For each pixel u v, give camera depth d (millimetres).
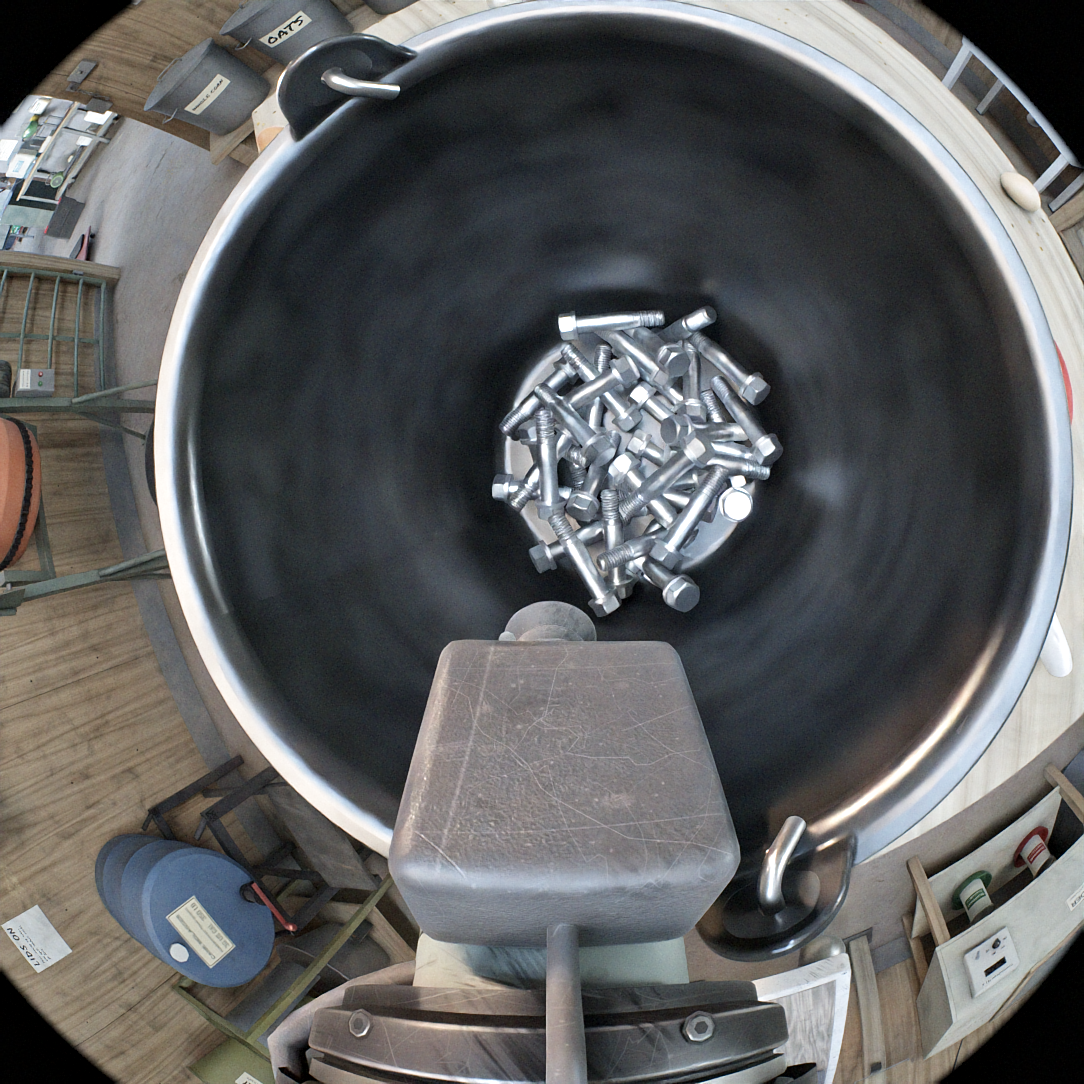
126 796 1232
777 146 111
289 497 198
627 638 283
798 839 99
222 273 136
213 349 149
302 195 136
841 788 108
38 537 970
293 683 164
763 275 197
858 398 178
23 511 778
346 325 204
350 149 129
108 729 1298
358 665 192
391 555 248
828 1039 228
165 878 778
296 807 1273
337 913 1497
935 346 111
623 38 88
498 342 308
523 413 331
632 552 303
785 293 193
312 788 143
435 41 93
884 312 133
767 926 84
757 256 186
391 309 220
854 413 185
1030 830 709
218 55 693
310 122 109
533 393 330
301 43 828
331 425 220
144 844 944
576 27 86
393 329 231
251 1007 876
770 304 213
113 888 763
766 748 149
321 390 209
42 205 2027
